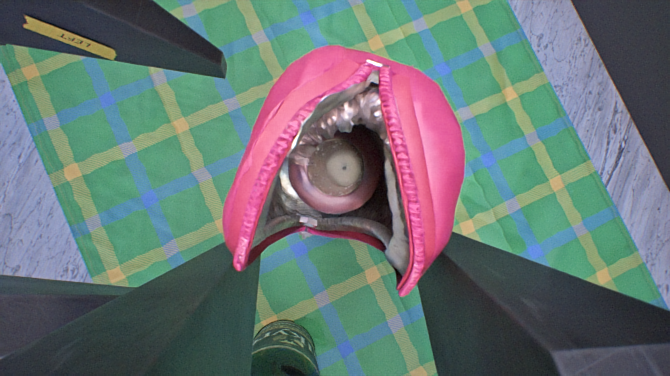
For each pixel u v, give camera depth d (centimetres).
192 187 42.0
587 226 45.0
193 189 42.0
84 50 14.2
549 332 5.9
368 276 42.6
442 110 8.7
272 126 7.9
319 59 8.7
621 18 42.6
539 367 5.7
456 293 9.4
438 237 8.9
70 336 6.7
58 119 41.7
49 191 41.0
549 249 44.4
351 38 44.9
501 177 44.7
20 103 41.5
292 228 18.8
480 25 46.2
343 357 41.6
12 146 41.2
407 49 45.2
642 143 46.5
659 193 46.1
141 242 41.2
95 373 5.5
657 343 5.4
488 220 44.1
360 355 41.8
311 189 14.9
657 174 46.2
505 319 6.7
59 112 41.7
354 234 17.2
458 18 46.1
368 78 9.2
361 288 42.4
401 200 8.5
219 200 42.1
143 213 41.5
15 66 41.8
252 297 12.8
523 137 45.3
